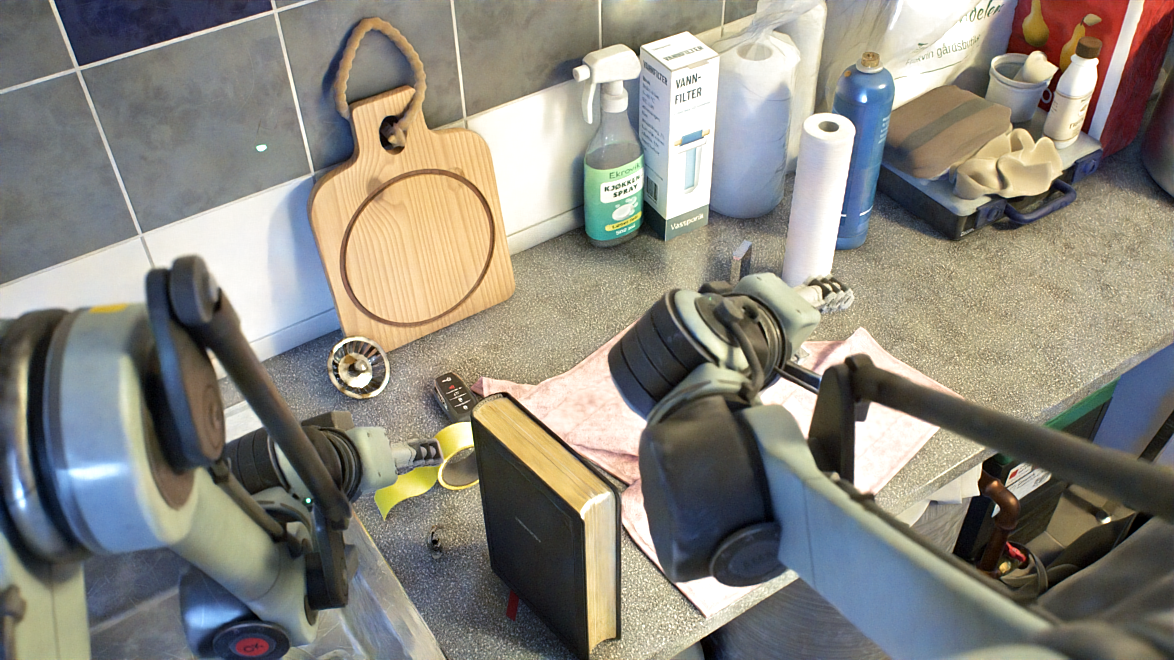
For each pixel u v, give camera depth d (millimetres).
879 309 1422
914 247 1511
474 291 1410
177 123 1132
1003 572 1966
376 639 1177
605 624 1052
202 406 432
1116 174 1625
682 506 528
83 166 1102
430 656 1069
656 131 1437
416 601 1118
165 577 1320
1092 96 1578
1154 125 1595
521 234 1505
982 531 2051
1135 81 1564
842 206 1460
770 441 542
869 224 1550
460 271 1383
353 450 895
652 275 1479
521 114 1382
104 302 1204
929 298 1435
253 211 1244
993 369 1339
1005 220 1551
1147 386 2141
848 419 539
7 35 992
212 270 1259
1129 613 1818
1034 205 1574
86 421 395
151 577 1307
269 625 699
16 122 1040
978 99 1524
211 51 1108
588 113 1378
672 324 609
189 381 418
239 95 1152
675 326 607
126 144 1114
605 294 1453
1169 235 1519
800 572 511
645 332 622
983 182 1489
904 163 1475
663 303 621
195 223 1211
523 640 1083
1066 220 1548
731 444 541
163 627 1297
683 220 1525
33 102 1039
